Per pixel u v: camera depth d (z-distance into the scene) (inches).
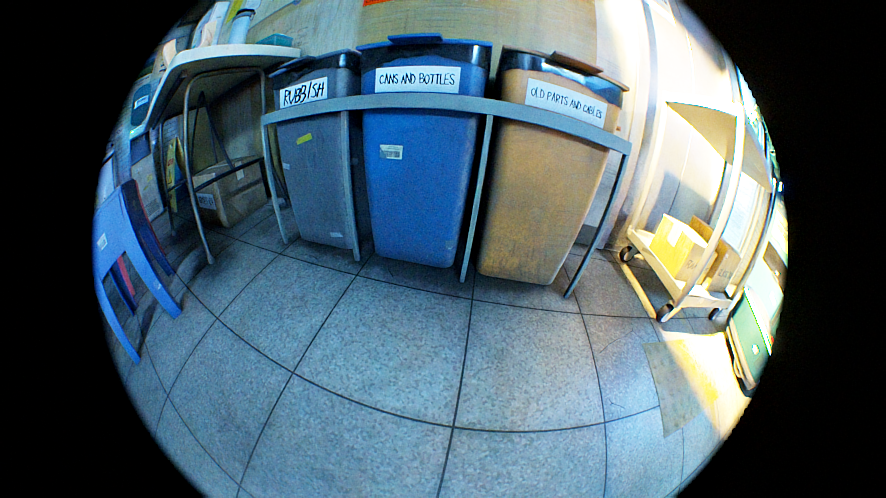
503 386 12.91
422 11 16.60
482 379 13.41
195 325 11.07
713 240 8.85
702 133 11.70
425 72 12.76
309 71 13.08
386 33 19.06
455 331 16.93
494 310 19.07
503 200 17.78
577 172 14.86
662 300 19.82
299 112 14.76
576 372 13.36
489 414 11.12
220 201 23.13
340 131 16.78
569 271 24.68
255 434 6.51
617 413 9.34
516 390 12.58
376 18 17.51
